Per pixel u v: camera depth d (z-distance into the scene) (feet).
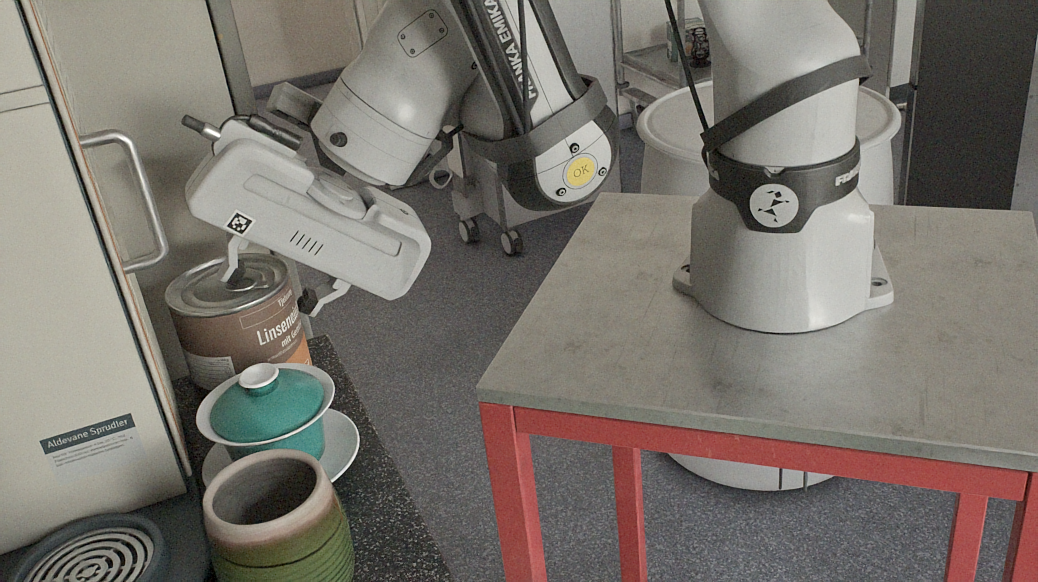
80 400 2.155
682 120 5.992
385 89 2.381
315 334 8.959
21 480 2.179
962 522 3.622
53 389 2.121
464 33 2.187
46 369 2.096
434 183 10.006
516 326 2.798
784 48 2.328
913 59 8.068
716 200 2.642
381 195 2.701
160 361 2.410
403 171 2.502
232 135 2.412
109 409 2.191
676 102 6.288
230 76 2.834
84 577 2.121
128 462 2.263
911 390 2.346
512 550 2.828
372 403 7.901
